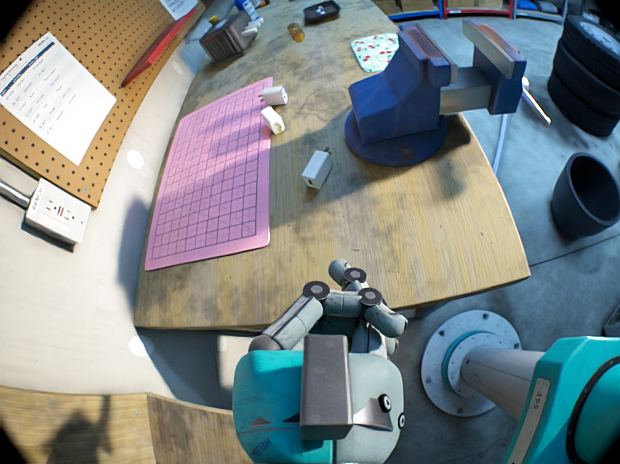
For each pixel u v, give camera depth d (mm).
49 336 237
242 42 642
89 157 353
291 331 112
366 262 324
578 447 110
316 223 367
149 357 434
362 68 467
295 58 567
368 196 357
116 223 431
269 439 70
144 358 420
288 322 115
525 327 862
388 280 306
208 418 323
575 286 808
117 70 405
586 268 804
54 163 275
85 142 341
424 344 1011
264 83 552
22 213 224
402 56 280
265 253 377
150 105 550
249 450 74
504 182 1129
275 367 90
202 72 741
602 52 492
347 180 377
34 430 128
